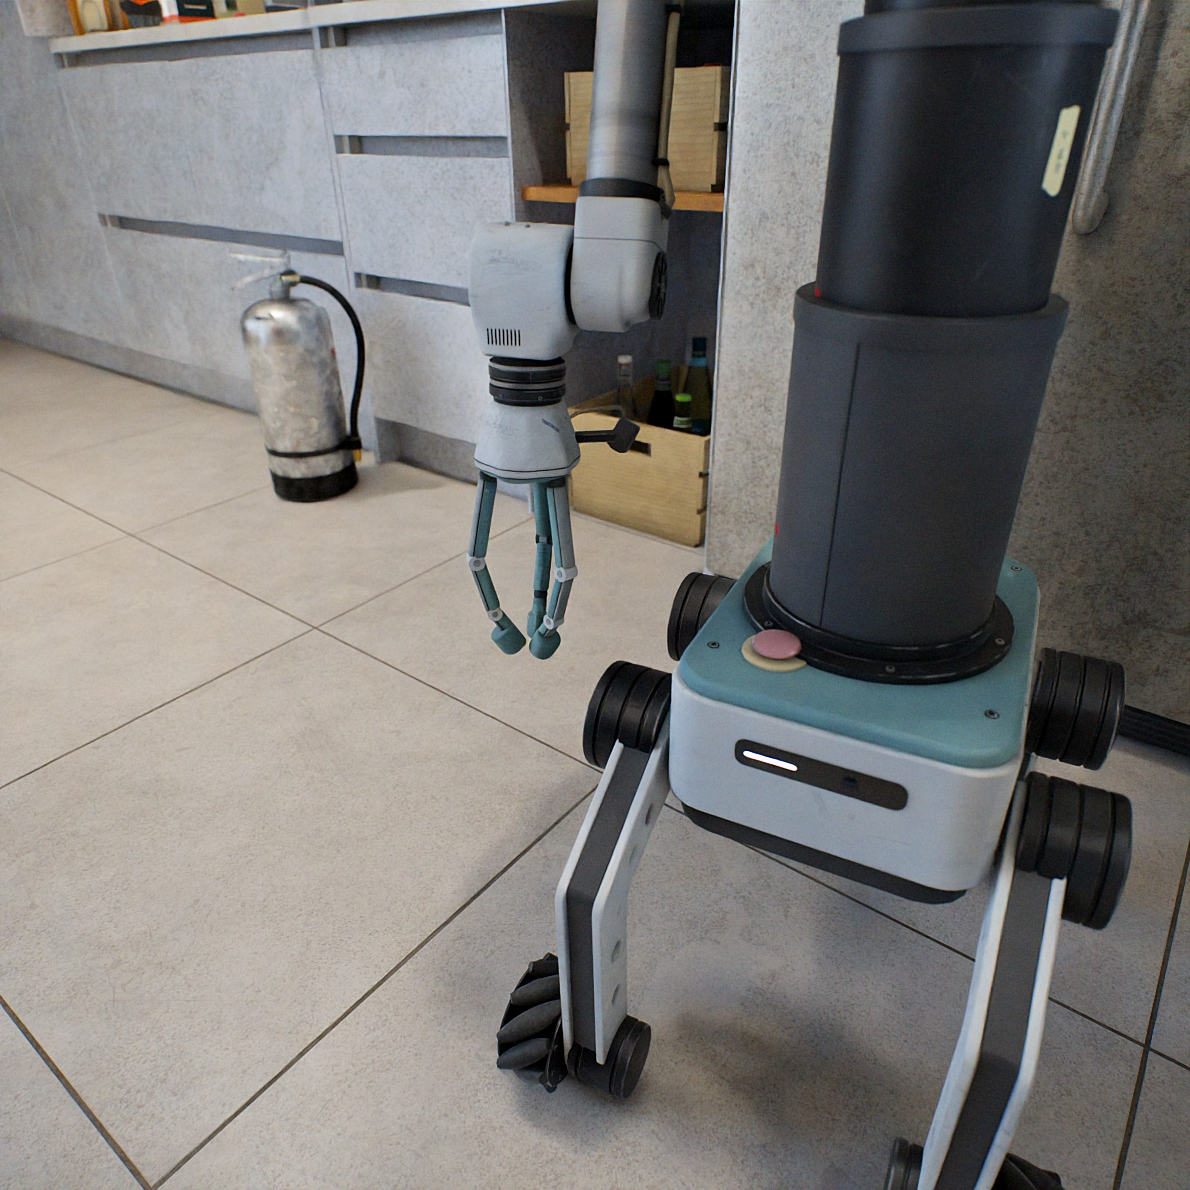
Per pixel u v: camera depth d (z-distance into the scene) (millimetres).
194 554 1650
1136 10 766
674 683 600
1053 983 825
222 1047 777
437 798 1056
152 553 1656
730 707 572
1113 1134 703
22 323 3153
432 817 1028
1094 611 1052
